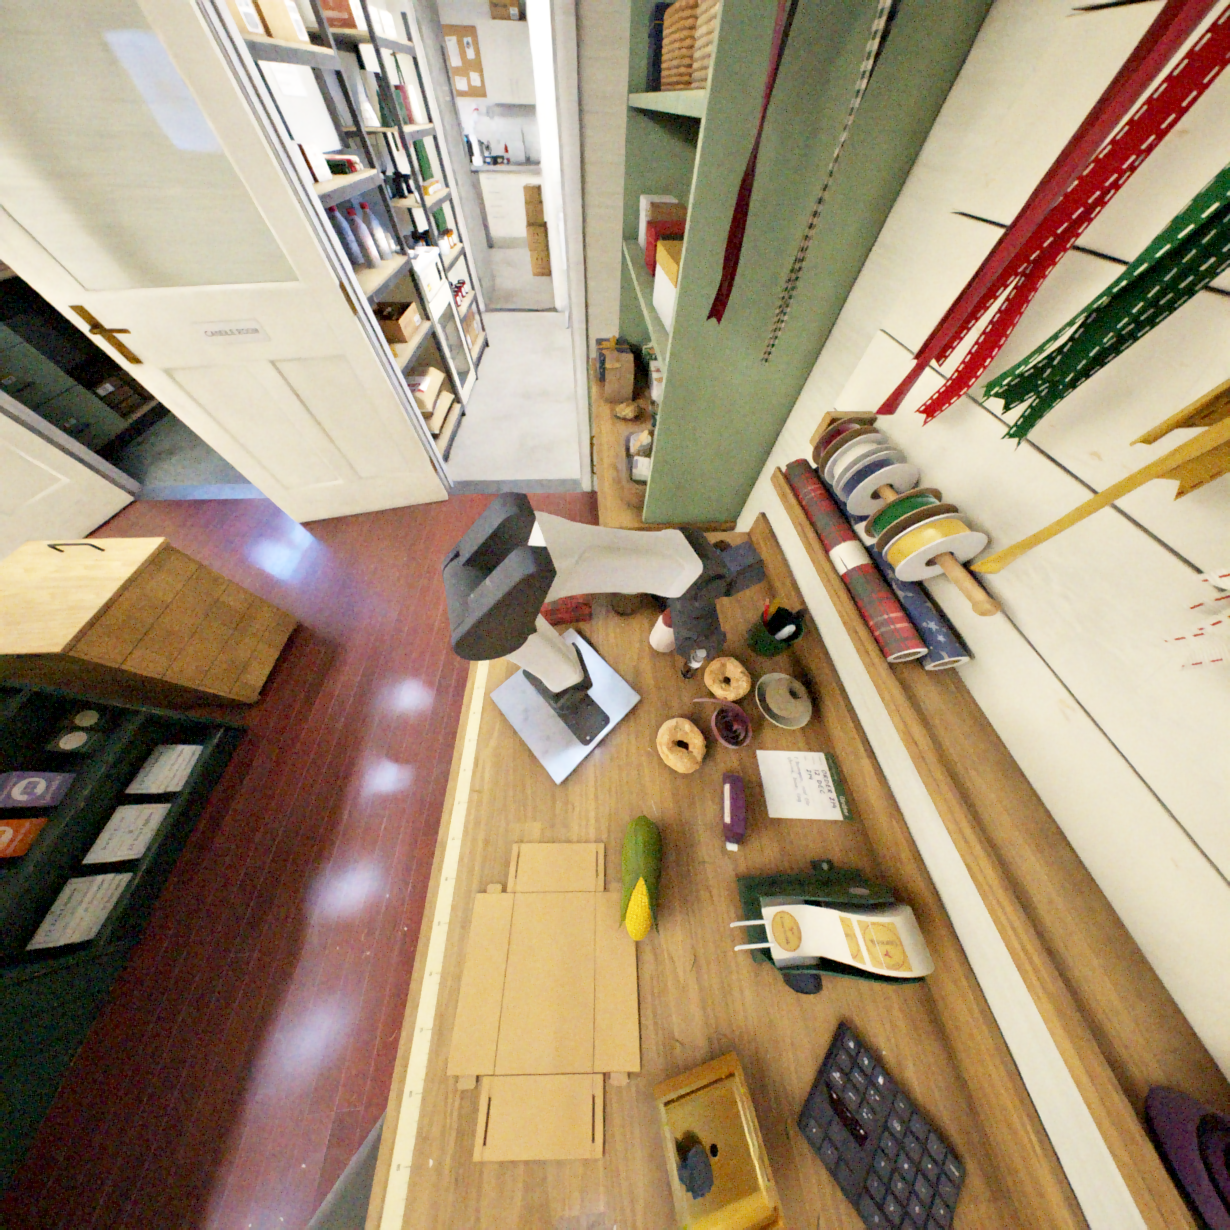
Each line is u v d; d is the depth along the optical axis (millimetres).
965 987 385
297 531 2046
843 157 420
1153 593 246
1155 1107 212
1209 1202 188
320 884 1144
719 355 604
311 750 1374
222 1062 931
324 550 1968
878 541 389
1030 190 305
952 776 320
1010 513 328
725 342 587
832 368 584
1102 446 268
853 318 535
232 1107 891
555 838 507
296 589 1811
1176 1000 242
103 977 984
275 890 1133
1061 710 297
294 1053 943
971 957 395
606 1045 396
